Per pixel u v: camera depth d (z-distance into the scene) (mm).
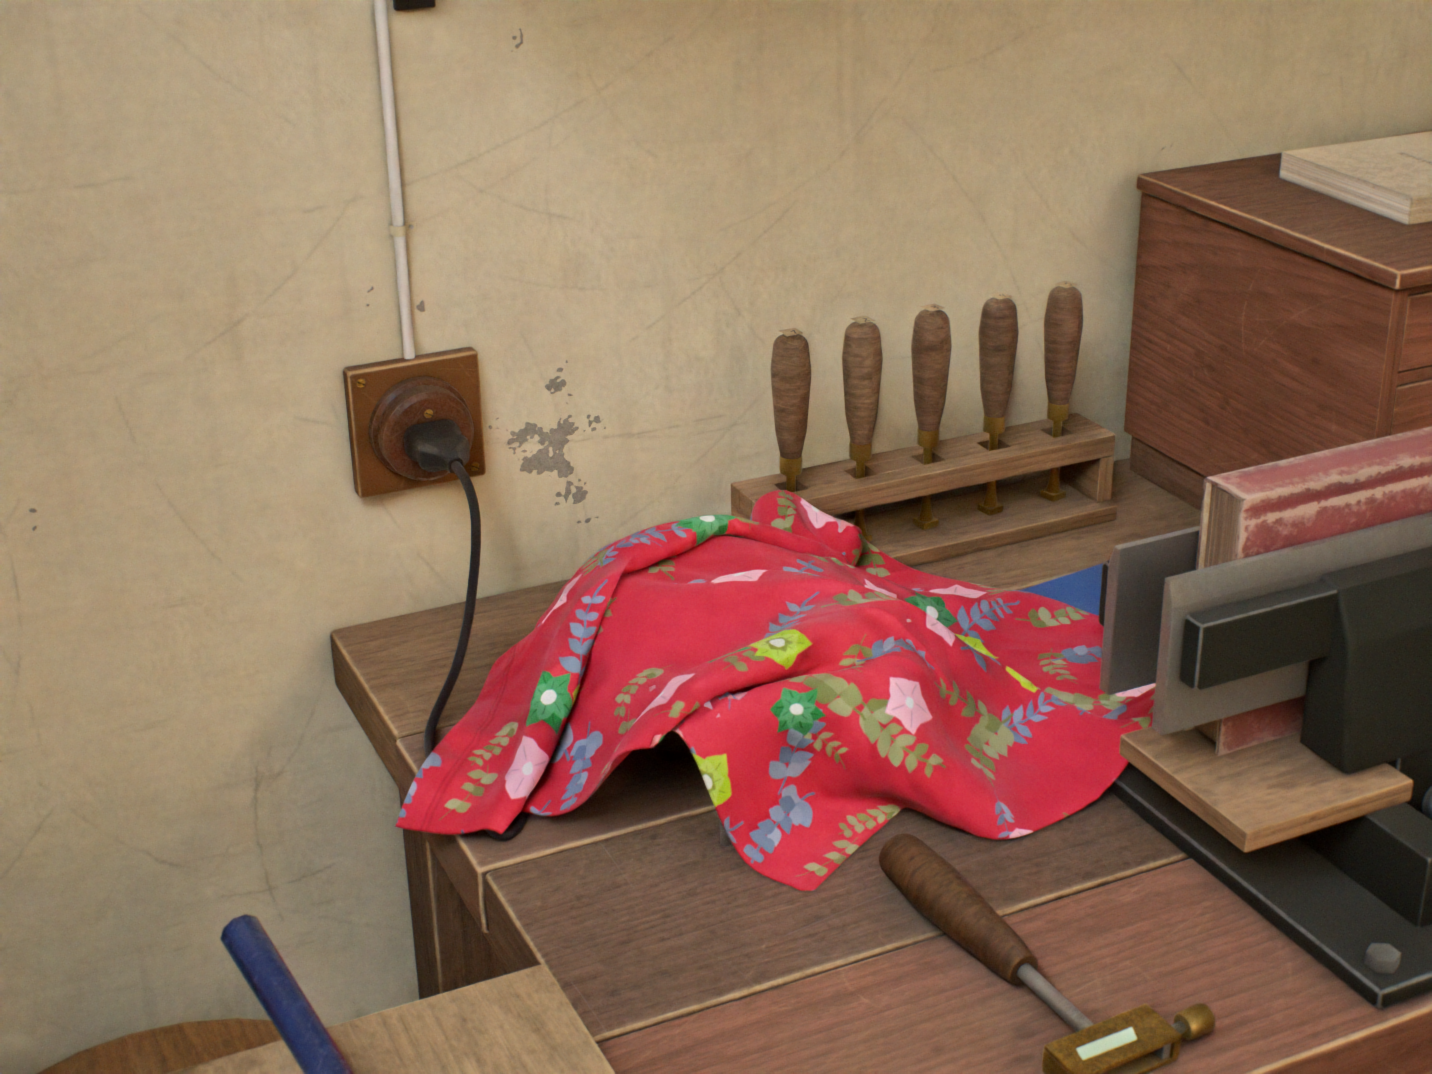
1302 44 1478
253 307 1208
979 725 1118
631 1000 952
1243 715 1016
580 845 1077
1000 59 1371
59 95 1114
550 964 978
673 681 1053
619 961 980
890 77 1339
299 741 1334
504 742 1135
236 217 1183
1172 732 982
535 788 1108
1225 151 1485
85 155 1133
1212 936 990
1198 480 1449
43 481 1192
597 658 1132
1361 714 989
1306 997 946
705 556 1195
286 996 724
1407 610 988
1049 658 1249
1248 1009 938
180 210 1168
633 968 974
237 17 1141
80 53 1111
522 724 1132
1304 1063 911
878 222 1378
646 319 1328
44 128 1118
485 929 1070
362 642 1290
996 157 1399
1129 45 1412
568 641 1131
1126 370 1522
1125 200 1462
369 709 1236
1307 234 1285
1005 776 1101
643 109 1270
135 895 1323
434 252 1246
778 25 1289
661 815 1098
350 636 1298
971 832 1068
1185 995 949
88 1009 1340
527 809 1092
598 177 1275
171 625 1263
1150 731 1043
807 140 1330
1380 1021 929
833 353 1402
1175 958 975
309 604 1299
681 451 1378
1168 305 1435
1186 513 1452
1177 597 951
